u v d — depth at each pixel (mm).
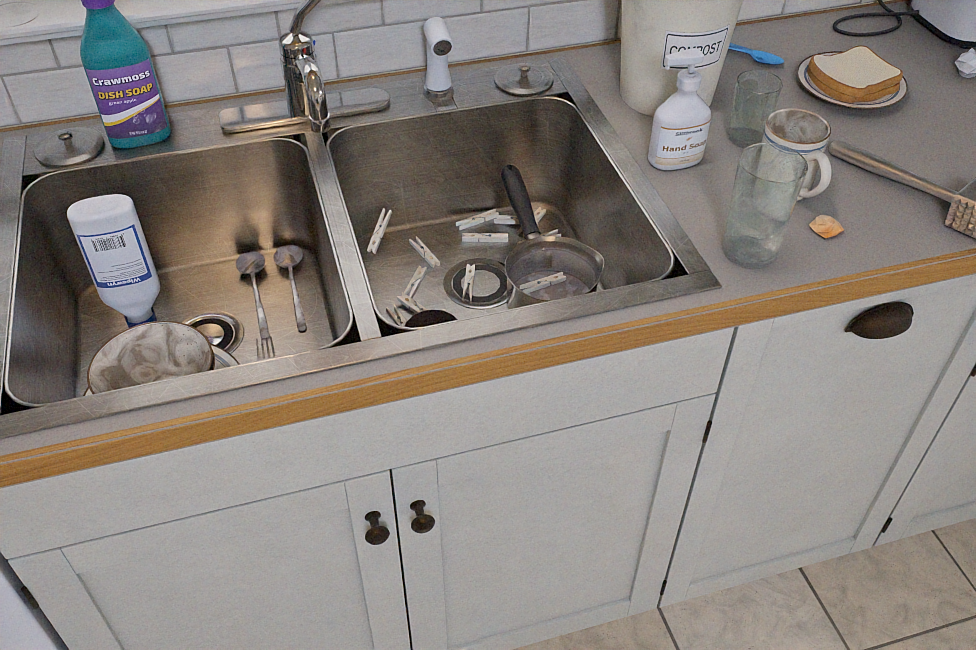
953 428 1533
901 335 1305
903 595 1826
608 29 1510
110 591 1180
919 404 1459
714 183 1252
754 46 1516
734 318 1101
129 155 1278
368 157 1376
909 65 1477
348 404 1006
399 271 1404
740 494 1494
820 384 1333
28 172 1248
